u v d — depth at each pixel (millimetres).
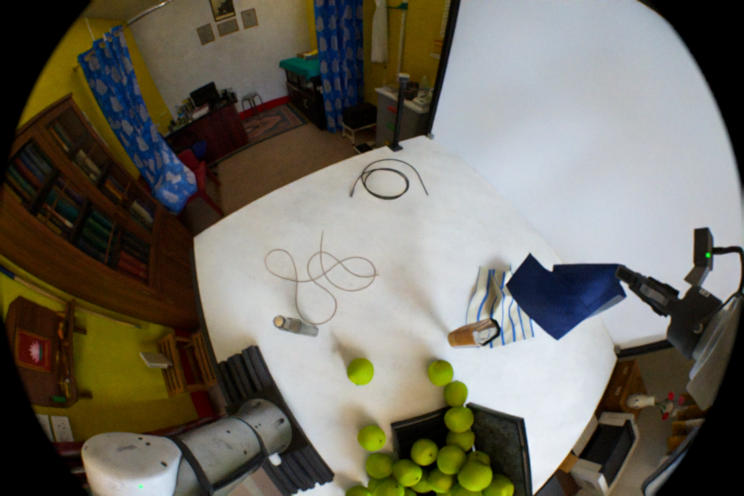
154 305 776
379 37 1268
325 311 531
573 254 558
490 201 750
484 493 170
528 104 455
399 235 654
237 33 1597
